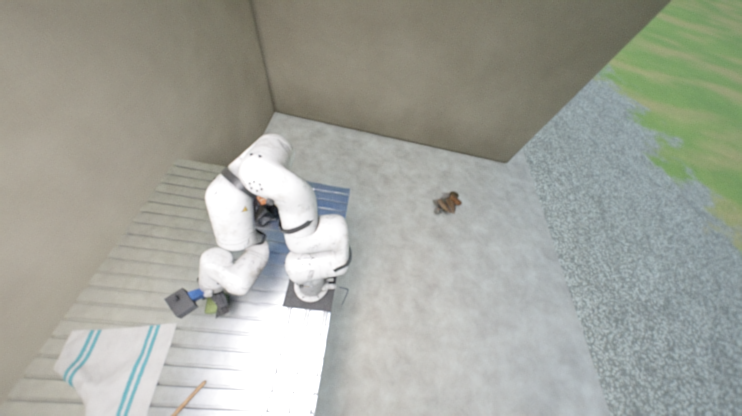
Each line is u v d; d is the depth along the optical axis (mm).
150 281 801
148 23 953
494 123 2272
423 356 1554
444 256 1958
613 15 1511
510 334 1738
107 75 840
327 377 1399
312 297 840
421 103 2166
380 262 1824
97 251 914
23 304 727
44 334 794
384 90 2093
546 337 1779
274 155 429
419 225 2065
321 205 1077
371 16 1638
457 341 1642
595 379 1694
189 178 1018
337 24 1698
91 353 684
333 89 2133
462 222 2172
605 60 1730
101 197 893
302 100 2263
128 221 1019
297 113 2398
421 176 2364
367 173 2248
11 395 618
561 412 1546
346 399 1365
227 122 1613
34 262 734
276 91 2208
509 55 1761
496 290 1894
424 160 2488
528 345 1723
